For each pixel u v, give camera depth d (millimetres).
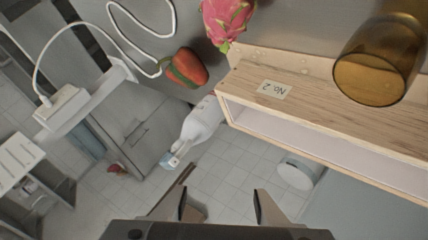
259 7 486
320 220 1605
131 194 2652
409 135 405
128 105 2392
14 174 816
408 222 1472
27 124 2496
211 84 750
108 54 1023
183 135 704
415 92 421
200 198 2414
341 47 446
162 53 790
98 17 868
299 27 467
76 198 2822
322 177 2211
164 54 787
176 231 115
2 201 2524
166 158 664
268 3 470
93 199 2752
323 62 483
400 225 1475
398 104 440
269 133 575
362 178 482
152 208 2371
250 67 577
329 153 515
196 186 2497
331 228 1563
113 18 817
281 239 112
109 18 831
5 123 2383
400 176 459
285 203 2174
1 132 2380
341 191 1666
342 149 513
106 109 2266
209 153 2670
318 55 483
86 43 2655
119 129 2394
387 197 1573
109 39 914
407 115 424
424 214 1472
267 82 539
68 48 1960
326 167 2250
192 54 657
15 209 2616
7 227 2351
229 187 2396
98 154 2509
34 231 2575
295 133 559
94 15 875
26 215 2692
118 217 2545
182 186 235
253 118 608
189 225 120
